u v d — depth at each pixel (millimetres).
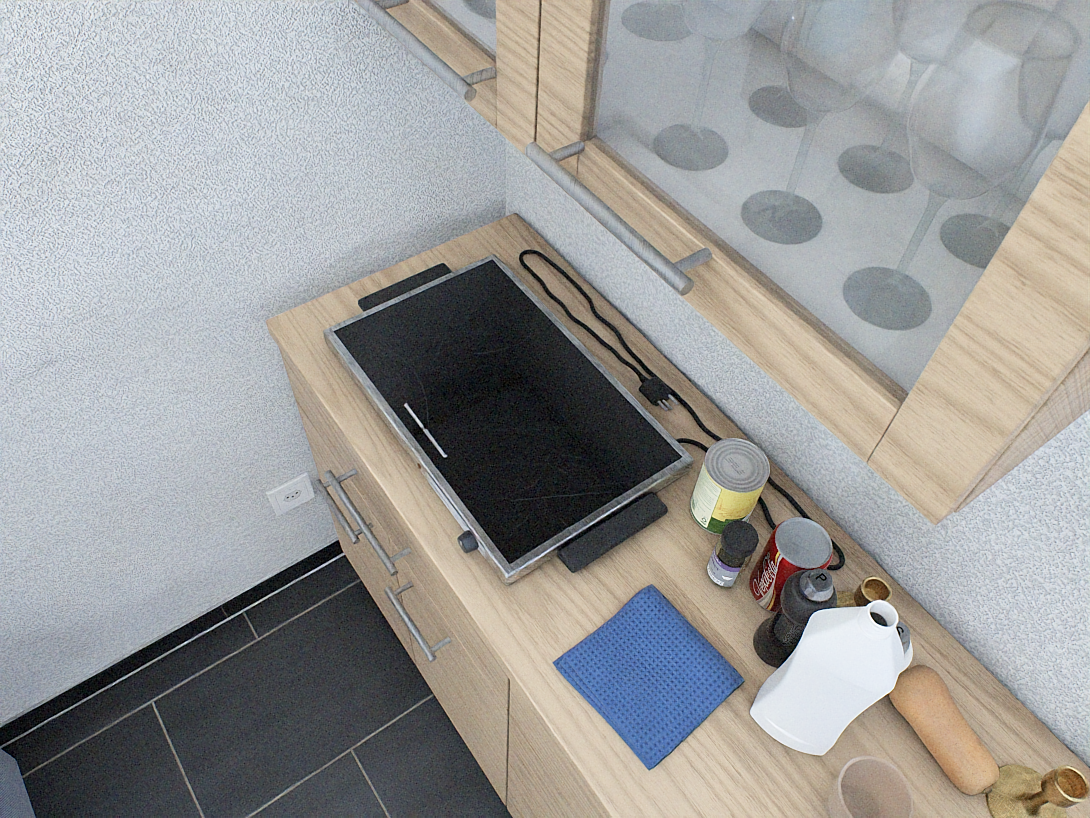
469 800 1598
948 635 984
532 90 661
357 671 1739
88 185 998
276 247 1224
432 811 1584
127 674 1712
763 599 978
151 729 1653
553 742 948
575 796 981
